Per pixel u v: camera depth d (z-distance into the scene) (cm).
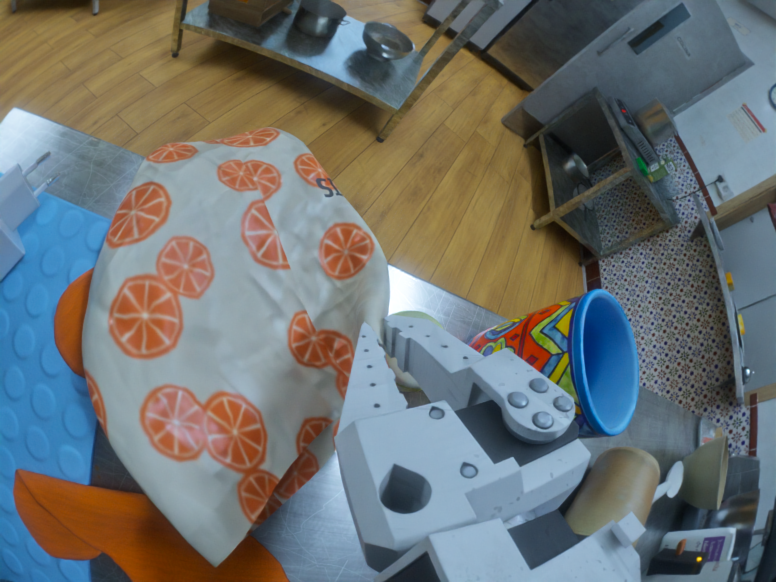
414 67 152.1
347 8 188.6
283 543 13.4
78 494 8.1
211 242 14.3
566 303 16.3
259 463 12.3
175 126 104.9
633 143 151.9
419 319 14.7
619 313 17.0
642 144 144.1
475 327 23.8
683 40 101.2
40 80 71.5
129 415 9.0
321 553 14.0
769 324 80.6
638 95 156.1
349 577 14.0
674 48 110.5
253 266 15.9
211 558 7.8
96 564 7.6
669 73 128.6
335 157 135.8
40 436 8.6
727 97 103.6
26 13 58.6
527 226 186.5
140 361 10.1
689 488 35.3
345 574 14.0
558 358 14.3
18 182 8.0
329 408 16.9
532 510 6.8
